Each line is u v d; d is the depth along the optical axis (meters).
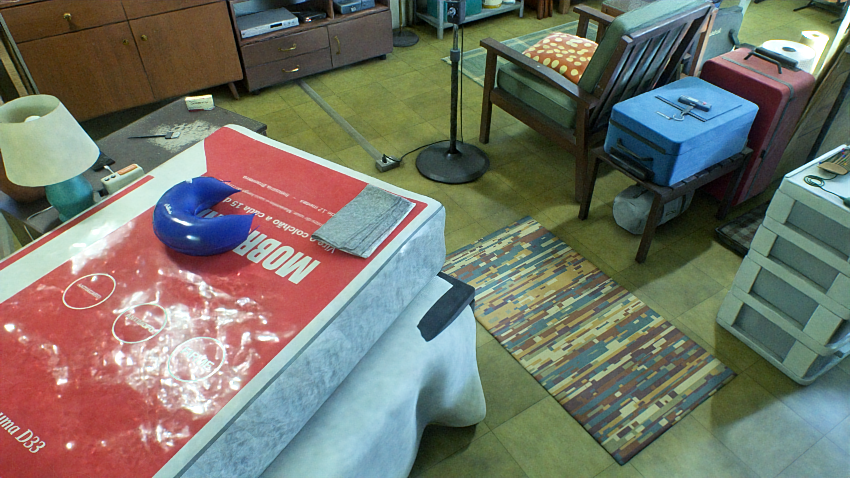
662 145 2.241
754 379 2.097
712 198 2.876
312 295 1.457
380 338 1.657
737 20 3.602
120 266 1.551
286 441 1.378
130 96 3.279
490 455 1.896
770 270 2.006
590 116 2.654
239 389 1.250
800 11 4.626
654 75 2.842
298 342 1.344
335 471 1.367
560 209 2.829
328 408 1.487
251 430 1.237
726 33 3.617
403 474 1.765
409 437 1.681
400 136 3.340
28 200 1.922
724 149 2.401
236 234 1.542
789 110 2.483
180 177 1.827
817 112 2.652
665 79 2.931
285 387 1.297
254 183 1.819
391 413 1.498
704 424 1.968
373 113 3.538
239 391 1.246
